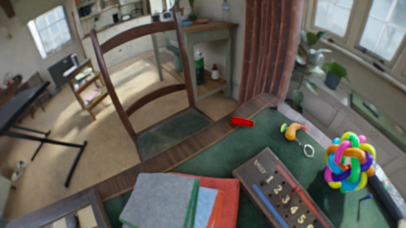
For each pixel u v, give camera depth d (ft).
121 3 6.505
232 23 3.170
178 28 1.757
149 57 8.397
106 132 4.043
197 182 0.573
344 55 2.582
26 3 2.445
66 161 3.061
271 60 2.681
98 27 7.037
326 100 2.932
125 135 3.946
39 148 3.223
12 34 2.687
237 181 0.619
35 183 2.151
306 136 0.821
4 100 3.147
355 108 2.023
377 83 1.772
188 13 3.872
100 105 5.157
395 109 1.337
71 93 6.433
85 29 6.458
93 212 0.463
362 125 1.915
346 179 0.367
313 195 0.504
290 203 0.476
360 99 2.123
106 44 1.358
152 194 0.546
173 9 1.600
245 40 2.875
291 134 0.801
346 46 2.408
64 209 0.422
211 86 4.318
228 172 0.721
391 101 1.432
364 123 1.849
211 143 0.874
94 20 6.301
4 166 1.737
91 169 2.997
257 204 0.526
